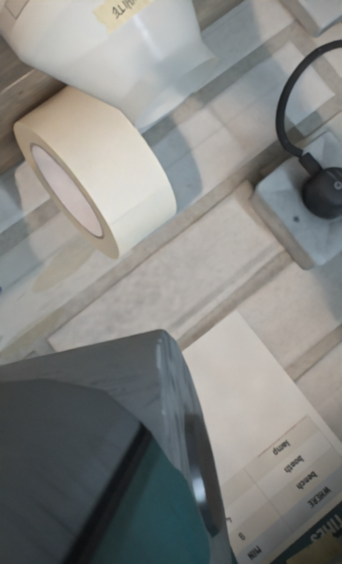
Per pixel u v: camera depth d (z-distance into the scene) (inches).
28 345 29.82
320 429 30.57
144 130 31.60
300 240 29.88
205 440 2.33
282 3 33.13
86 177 24.10
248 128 32.15
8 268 30.10
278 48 32.87
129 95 18.56
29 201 30.54
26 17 17.99
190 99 32.06
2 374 2.20
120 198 24.50
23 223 30.47
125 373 2.07
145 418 1.97
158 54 18.16
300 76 32.77
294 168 30.26
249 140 32.08
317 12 31.99
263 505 29.87
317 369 30.99
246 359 30.60
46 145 24.51
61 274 30.33
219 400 30.24
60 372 2.14
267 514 29.85
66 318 30.15
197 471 2.12
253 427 30.25
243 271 31.20
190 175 31.55
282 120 29.67
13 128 26.42
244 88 32.38
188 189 31.46
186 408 2.28
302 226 29.96
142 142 24.49
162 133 31.70
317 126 32.60
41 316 30.00
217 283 30.99
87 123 24.41
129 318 30.35
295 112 32.52
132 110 18.72
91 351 2.21
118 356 2.13
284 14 33.07
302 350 31.10
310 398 30.79
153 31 18.03
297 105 32.57
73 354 2.23
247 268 31.23
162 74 18.20
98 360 2.14
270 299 31.22
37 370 2.17
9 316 29.85
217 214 31.38
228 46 32.55
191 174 31.56
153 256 30.83
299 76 30.35
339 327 31.48
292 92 32.63
